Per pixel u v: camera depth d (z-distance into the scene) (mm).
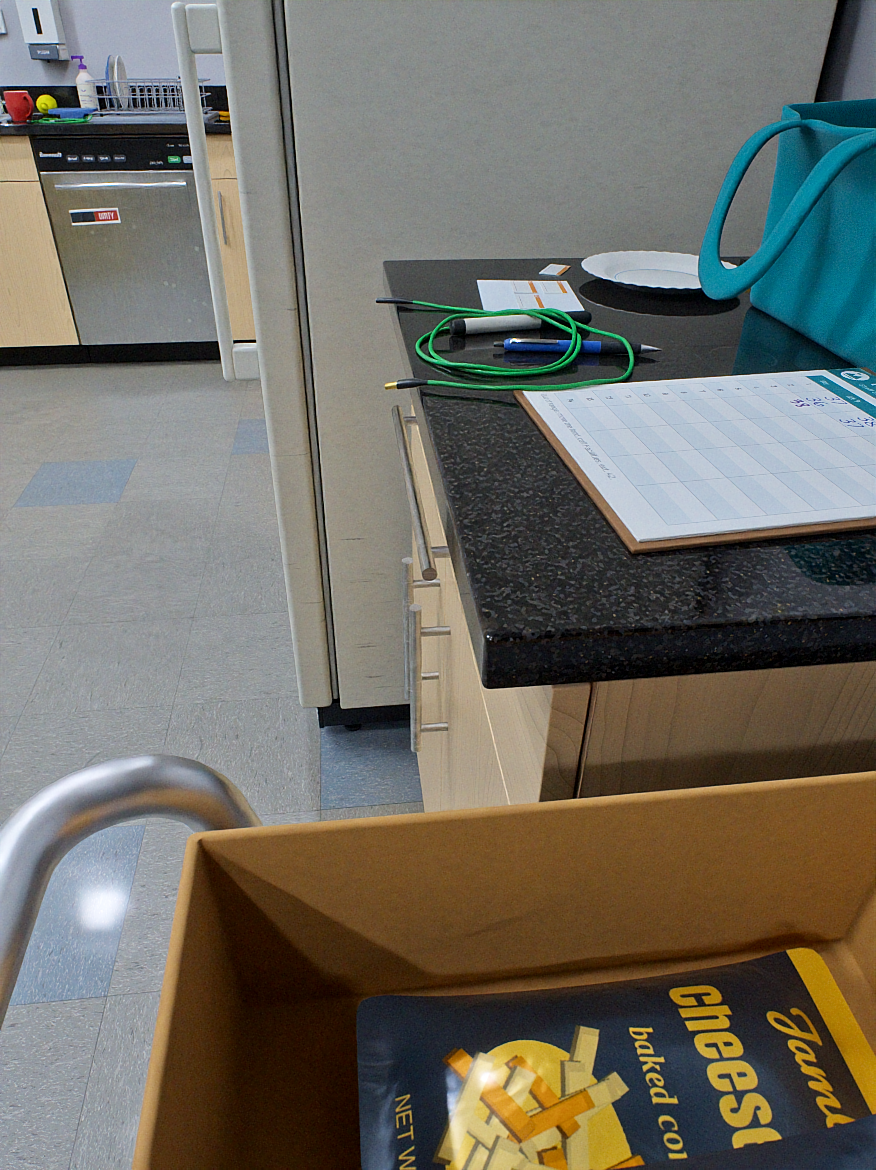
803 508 424
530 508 433
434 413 545
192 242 3036
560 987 287
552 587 369
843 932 301
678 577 377
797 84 962
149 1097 169
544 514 427
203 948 221
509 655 343
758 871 269
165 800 264
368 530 1254
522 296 800
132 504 2309
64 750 1497
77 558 2062
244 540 2146
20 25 3065
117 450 2619
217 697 1625
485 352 657
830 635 360
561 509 432
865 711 396
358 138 940
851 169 611
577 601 360
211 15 882
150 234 3002
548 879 256
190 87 918
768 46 934
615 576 377
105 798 256
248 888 240
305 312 1062
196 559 2064
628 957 291
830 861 271
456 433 517
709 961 296
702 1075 221
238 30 865
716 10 907
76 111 3006
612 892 265
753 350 672
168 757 272
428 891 252
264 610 1879
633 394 564
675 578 377
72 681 1661
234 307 3200
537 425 526
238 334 3264
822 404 549
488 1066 228
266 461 2560
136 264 3056
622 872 259
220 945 245
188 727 1552
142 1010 1091
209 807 274
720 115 972
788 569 384
